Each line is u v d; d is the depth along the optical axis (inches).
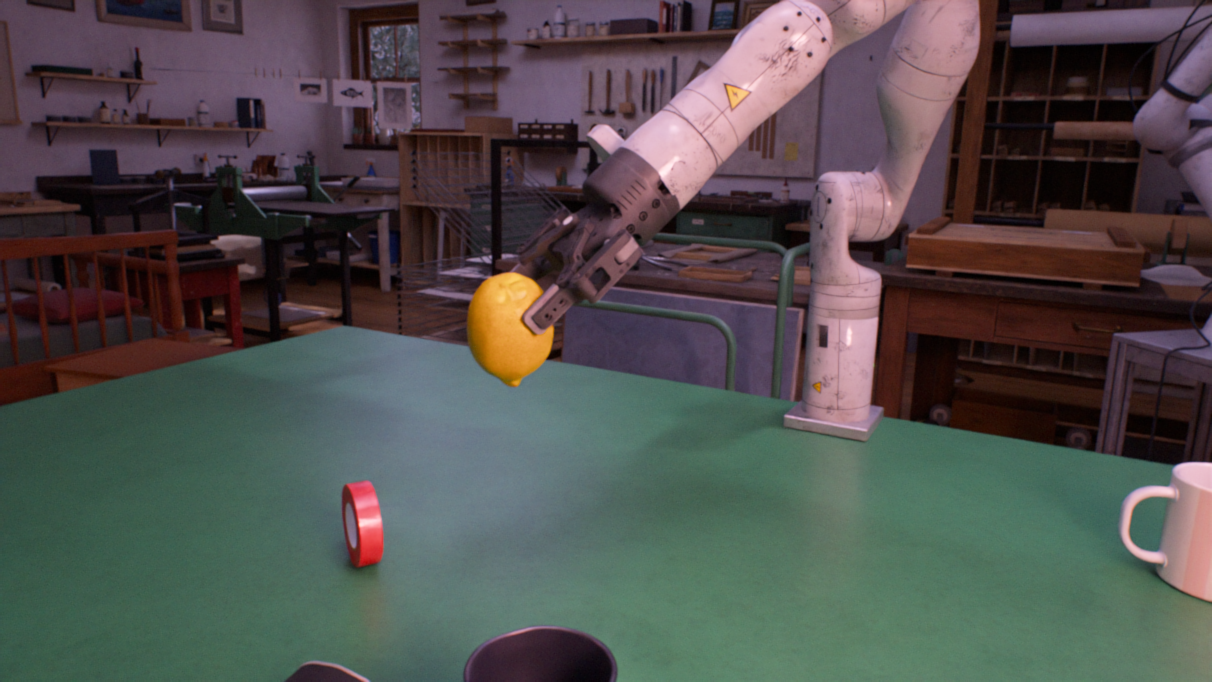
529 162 262.35
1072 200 189.75
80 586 27.41
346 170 302.23
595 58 242.93
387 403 47.13
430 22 271.82
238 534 31.24
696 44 227.02
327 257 282.22
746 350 97.87
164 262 145.72
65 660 23.55
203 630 25.13
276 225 172.45
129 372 97.58
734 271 111.77
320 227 195.85
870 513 34.29
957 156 179.34
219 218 181.09
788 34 26.63
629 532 32.12
